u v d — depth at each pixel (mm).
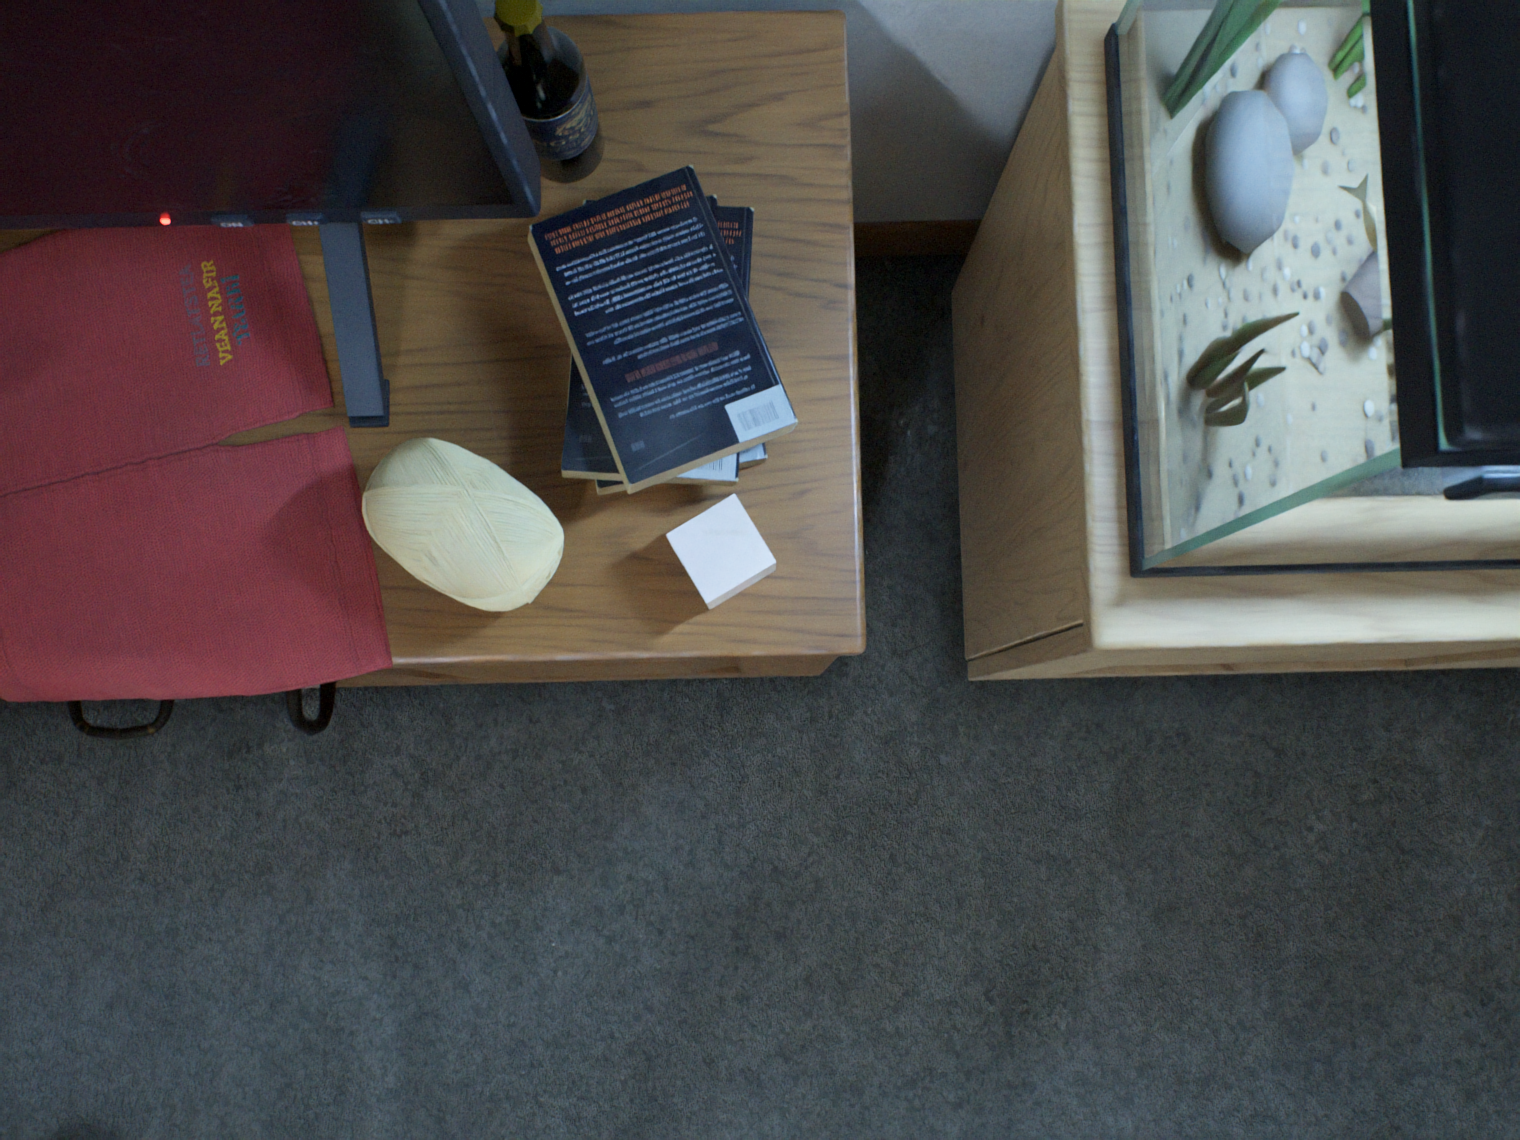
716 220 962
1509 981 1503
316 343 994
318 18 657
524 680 1401
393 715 1528
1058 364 974
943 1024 1497
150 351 993
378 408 977
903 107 1228
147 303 997
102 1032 1494
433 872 1512
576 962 1503
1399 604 839
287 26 664
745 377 927
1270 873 1513
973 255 1343
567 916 1507
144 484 984
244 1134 1484
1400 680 1534
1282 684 1533
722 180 1009
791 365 996
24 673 973
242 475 985
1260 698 1532
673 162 1010
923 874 1513
